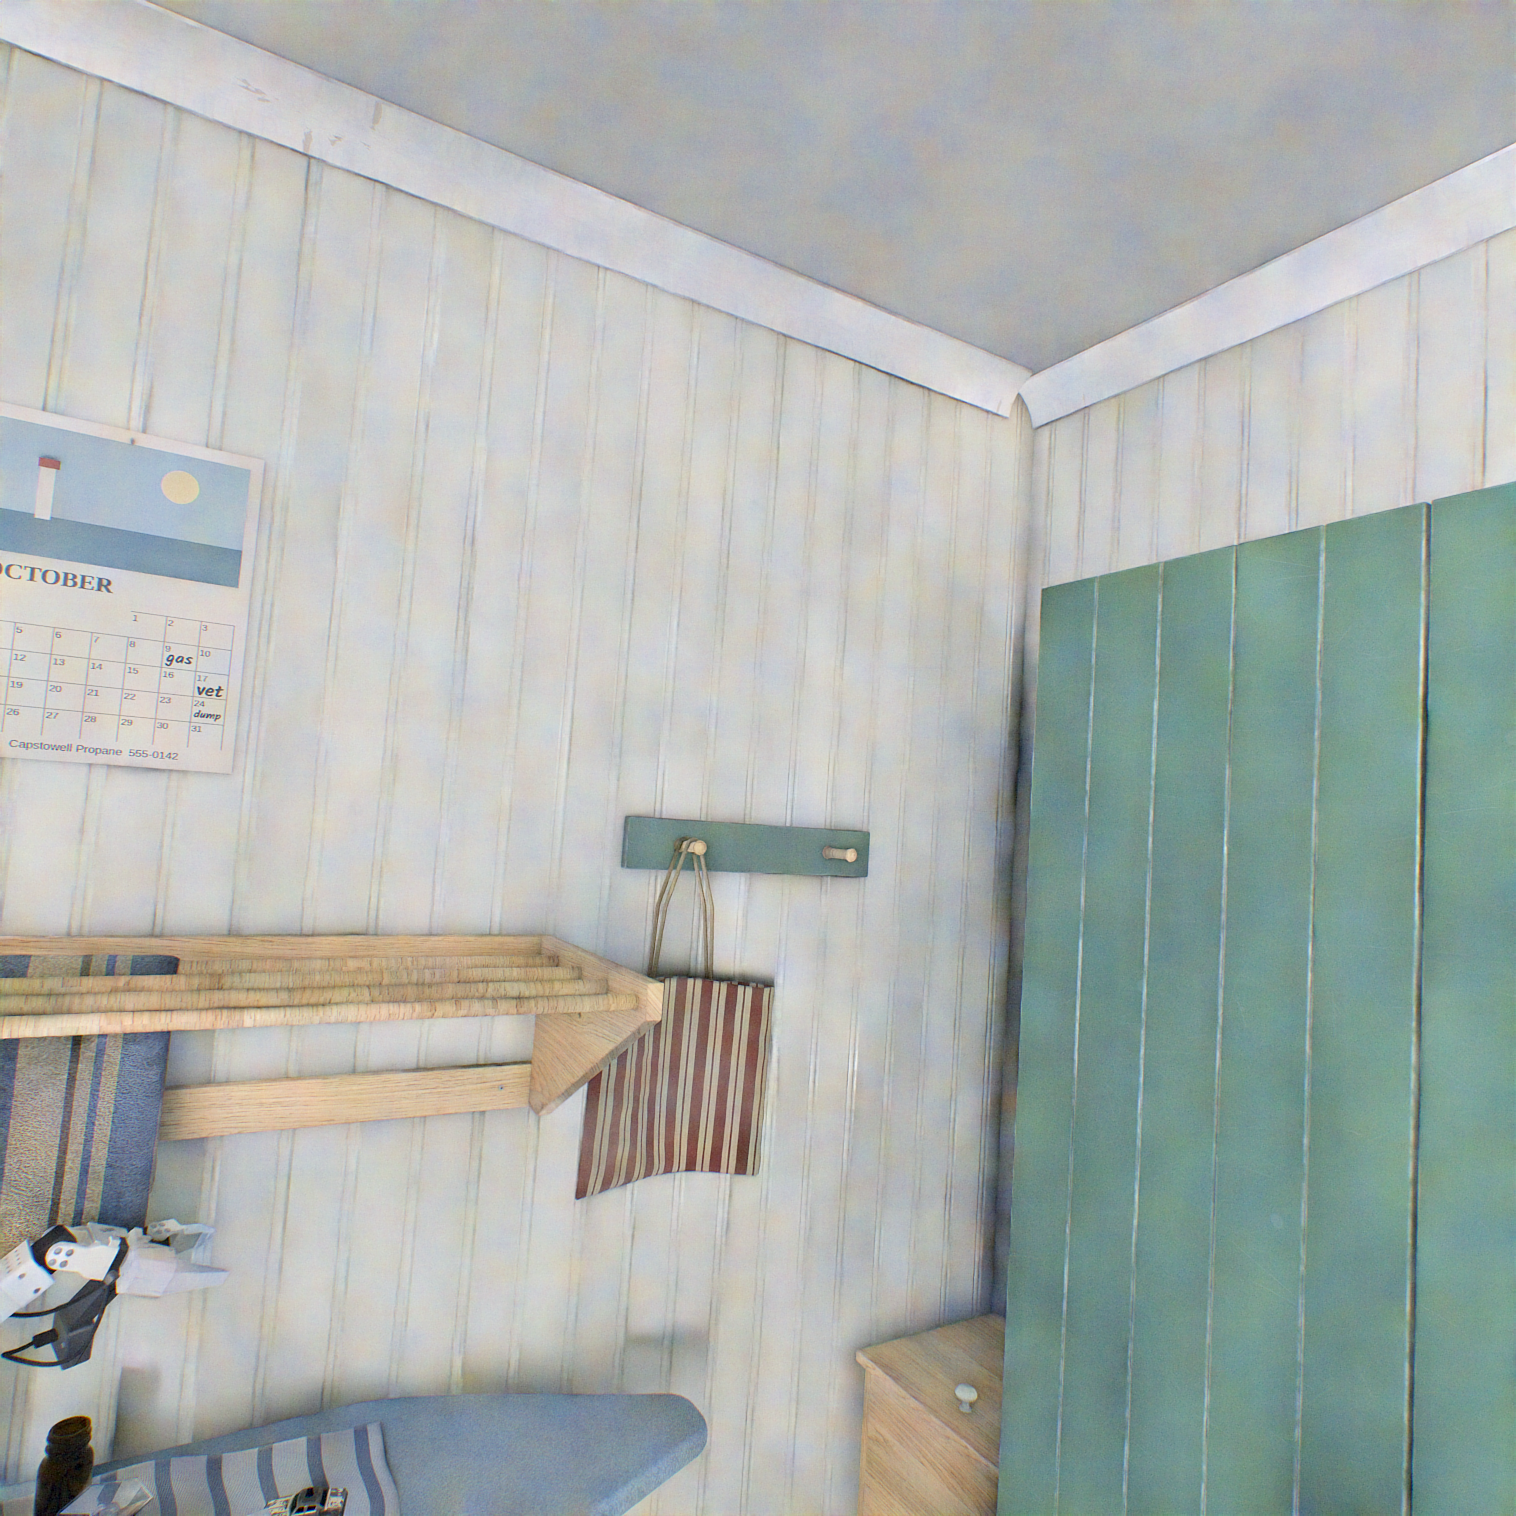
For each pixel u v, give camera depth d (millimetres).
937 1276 1747
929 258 1504
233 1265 1177
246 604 1196
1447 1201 799
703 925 1472
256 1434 1130
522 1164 1362
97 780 1118
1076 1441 1087
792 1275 1588
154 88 1158
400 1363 1273
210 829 1176
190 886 1163
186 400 1174
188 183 1181
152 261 1159
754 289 1568
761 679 1586
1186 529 1605
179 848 1159
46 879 1091
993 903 1840
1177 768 1057
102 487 1122
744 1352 1538
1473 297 1263
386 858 1279
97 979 960
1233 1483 930
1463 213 1262
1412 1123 827
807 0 1048
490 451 1364
